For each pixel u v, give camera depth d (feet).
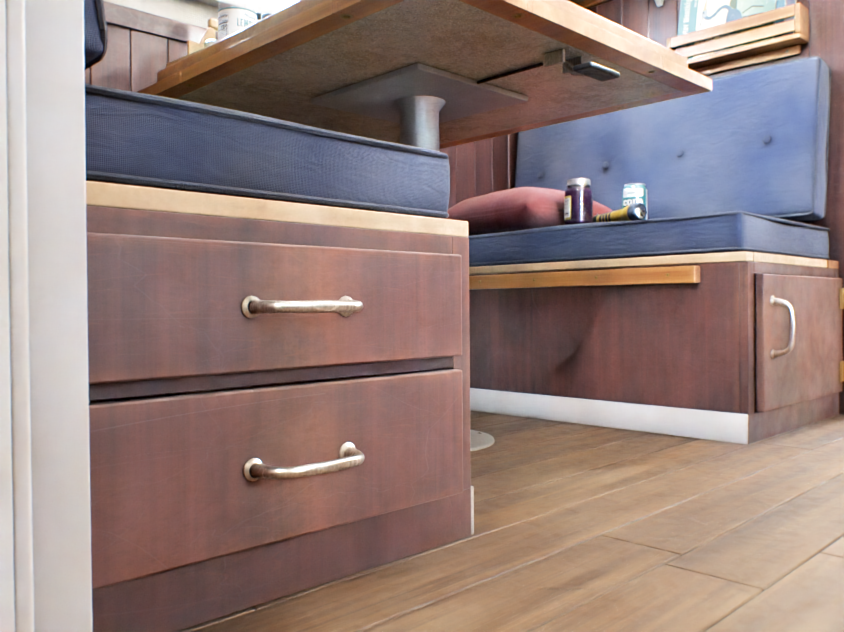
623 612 2.275
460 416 2.918
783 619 2.211
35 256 1.501
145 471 2.040
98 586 1.952
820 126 6.053
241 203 2.312
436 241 2.908
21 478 1.420
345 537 2.598
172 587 2.157
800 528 3.101
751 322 4.986
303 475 2.235
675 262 5.291
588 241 5.828
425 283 2.783
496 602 2.362
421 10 3.650
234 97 5.136
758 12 6.538
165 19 5.457
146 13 5.358
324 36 3.991
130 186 2.071
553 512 3.380
